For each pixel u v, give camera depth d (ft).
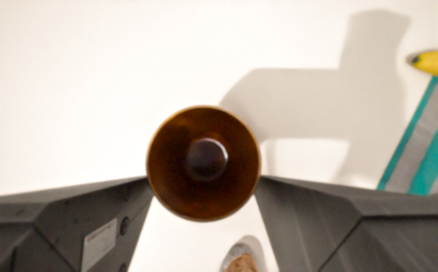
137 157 0.660
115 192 0.230
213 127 0.530
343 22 0.718
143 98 0.682
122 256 0.250
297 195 0.221
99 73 0.691
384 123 0.678
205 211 0.389
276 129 0.673
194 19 0.716
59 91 0.683
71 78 0.688
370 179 0.657
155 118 0.675
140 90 0.685
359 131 0.675
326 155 0.665
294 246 0.228
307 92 0.688
